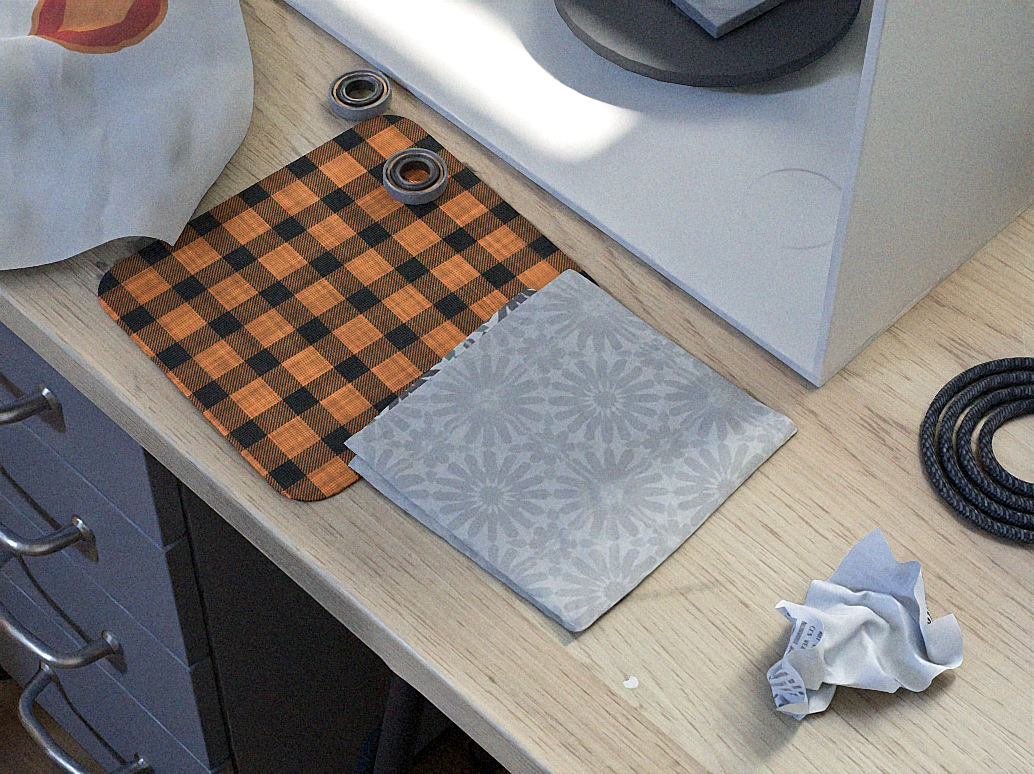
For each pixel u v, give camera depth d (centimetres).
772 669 91.7
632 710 91.6
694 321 104.2
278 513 97.5
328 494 97.9
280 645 148.5
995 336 103.7
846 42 114.7
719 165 109.4
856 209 92.9
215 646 142.0
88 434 128.9
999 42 93.9
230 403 100.9
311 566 96.1
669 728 91.1
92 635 153.8
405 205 108.3
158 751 159.0
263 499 98.0
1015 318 104.4
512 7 116.2
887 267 99.3
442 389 100.9
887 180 93.6
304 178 109.3
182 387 101.5
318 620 150.4
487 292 105.0
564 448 99.1
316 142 111.1
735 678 92.6
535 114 111.5
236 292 104.9
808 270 105.3
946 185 98.9
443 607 94.6
